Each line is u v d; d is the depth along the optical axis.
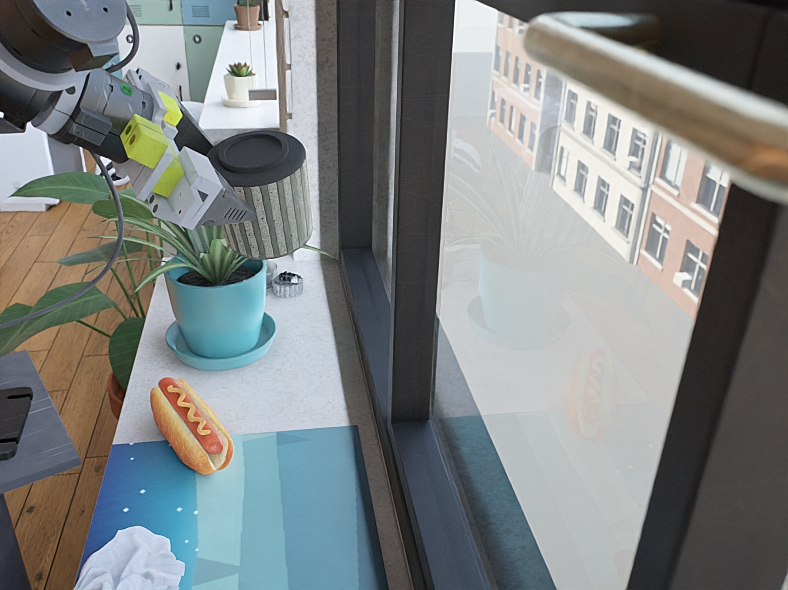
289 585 0.655
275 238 0.621
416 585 0.644
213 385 0.925
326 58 1.107
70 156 3.677
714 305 0.187
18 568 0.946
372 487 0.770
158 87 0.597
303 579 0.661
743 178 0.110
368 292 1.085
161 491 0.755
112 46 0.427
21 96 0.471
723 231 0.182
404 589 0.656
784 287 0.173
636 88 0.137
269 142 0.619
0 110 0.482
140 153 0.487
